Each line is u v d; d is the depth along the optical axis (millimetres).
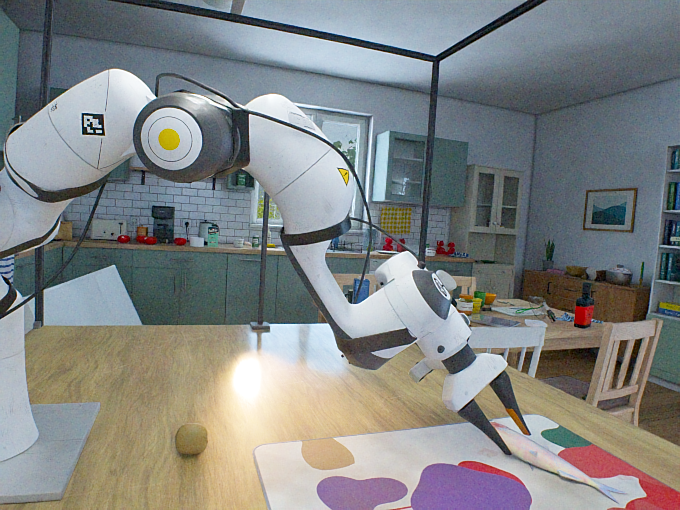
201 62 4157
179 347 1181
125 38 3812
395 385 1010
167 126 463
